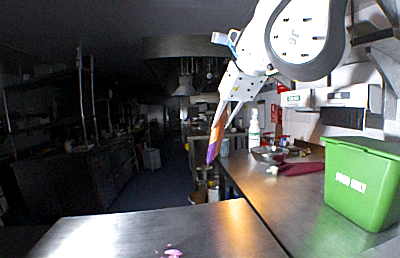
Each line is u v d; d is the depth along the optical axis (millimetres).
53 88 3386
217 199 2040
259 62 279
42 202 1392
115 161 2231
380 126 688
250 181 692
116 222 386
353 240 332
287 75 198
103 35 1833
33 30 1020
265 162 838
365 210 352
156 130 6026
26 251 237
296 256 310
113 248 296
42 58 1708
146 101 11557
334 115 720
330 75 802
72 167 1469
